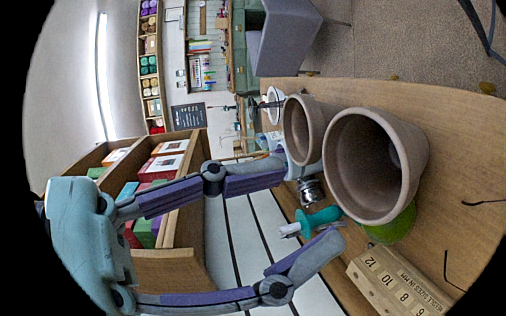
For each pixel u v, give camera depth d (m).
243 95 2.619
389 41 0.933
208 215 0.489
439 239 0.121
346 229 0.311
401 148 0.101
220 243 0.387
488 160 0.078
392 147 0.198
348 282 0.258
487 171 0.078
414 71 0.810
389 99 0.201
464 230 0.091
